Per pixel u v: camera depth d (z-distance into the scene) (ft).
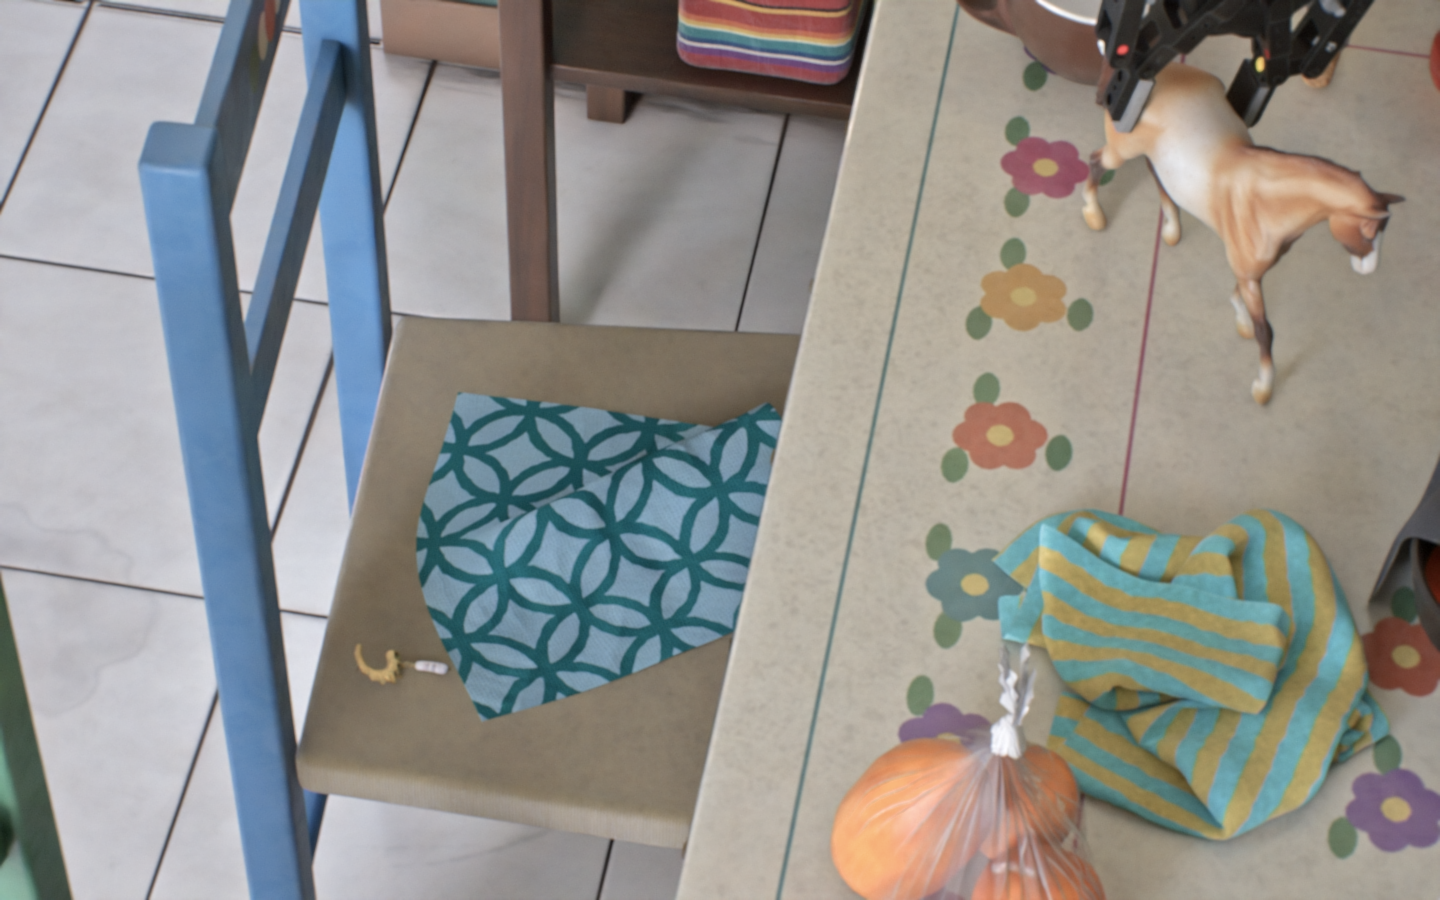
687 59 8.344
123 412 9.055
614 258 9.446
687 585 6.827
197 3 10.082
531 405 7.126
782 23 8.185
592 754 6.563
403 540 6.893
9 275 9.368
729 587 6.819
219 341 5.635
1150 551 5.515
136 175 9.622
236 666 6.313
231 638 6.250
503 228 9.512
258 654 6.277
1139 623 5.428
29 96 9.820
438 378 7.175
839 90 8.324
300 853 6.801
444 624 6.754
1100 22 5.595
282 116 9.783
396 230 9.500
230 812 8.242
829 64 8.266
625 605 6.792
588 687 6.661
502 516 6.928
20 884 5.625
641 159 9.696
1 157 9.659
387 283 7.206
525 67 8.317
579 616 6.772
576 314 9.308
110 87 9.847
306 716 6.623
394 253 9.443
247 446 5.868
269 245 6.235
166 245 5.475
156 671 8.510
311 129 6.430
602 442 7.064
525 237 8.767
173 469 8.932
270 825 6.698
